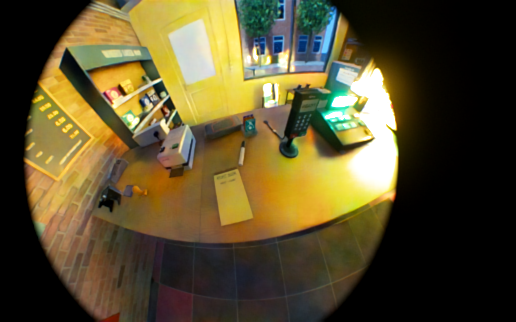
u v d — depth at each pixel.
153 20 0.906
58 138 0.325
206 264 0.826
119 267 0.549
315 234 0.646
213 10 0.885
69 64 0.278
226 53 1.398
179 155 0.368
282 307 0.402
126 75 0.931
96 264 0.394
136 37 1.018
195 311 0.541
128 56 0.728
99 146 0.656
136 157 0.721
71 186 0.396
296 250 0.646
